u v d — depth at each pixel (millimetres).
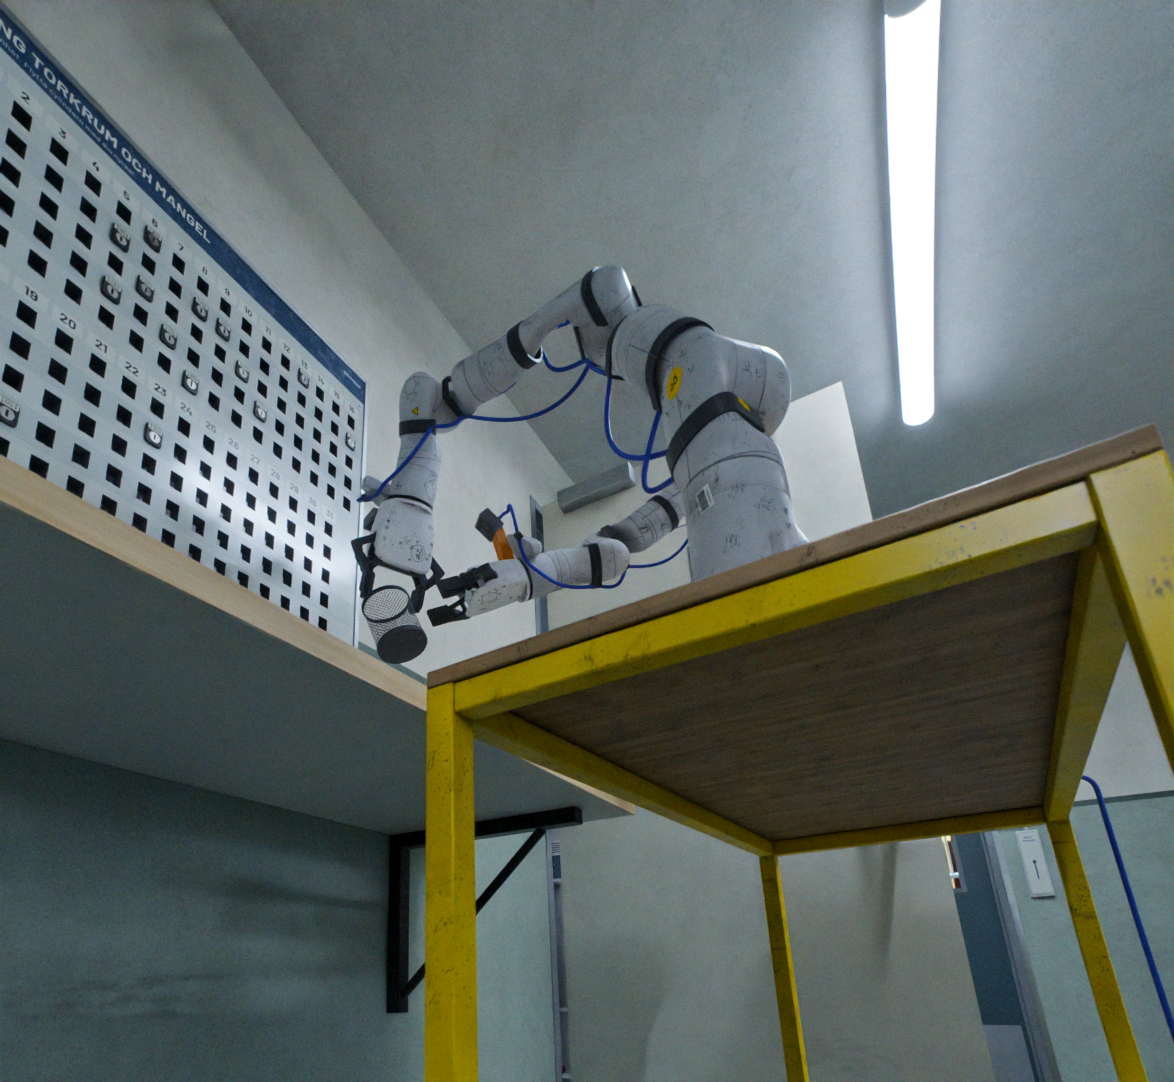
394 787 1057
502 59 1463
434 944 525
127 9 1198
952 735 746
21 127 938
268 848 1125
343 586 1333
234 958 1033
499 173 1660
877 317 2049
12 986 781
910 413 2299
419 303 1893
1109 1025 983
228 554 1103
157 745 849
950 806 1075
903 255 1795
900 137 1550
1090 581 407
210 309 1164
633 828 1862
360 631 1425
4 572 493
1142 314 2084
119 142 1069
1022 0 1424
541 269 1884
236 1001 1023
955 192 1737
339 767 954
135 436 994
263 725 794
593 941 1846
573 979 1850
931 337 2040
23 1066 777
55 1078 802
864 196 1735
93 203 1008
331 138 1587
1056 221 1818
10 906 794
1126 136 1654
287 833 1165
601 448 2533
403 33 1423
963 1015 1382
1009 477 374
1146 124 1635
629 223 1775
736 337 2100
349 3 1382
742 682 596
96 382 957
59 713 744
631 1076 1706
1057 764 772
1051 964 2874
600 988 1804
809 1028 1523
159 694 703
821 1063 1494
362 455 1458
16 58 954
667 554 2007
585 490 2168
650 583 2015
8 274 882
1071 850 1049
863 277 1931
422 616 1631
